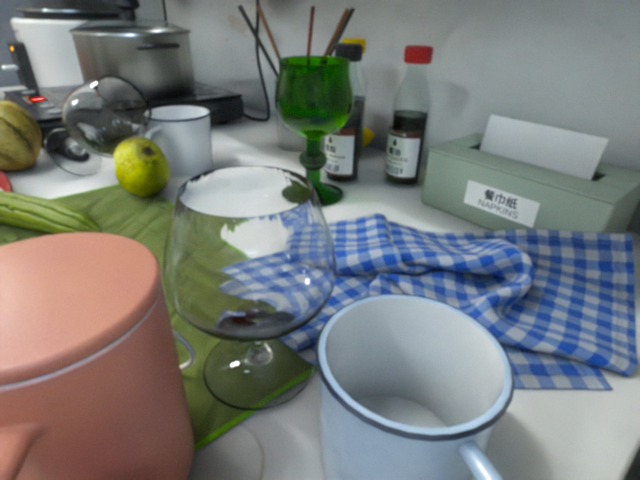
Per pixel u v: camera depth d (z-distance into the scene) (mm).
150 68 722
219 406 254
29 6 908
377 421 158
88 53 705
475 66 550
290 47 807
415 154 545
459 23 547
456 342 221
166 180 500
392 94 663
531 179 413
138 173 472
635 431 248
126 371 150
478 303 319
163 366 171
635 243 449
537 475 223
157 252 405
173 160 573
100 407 146
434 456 161
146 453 171
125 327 143
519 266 345
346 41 576
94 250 177
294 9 766
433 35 580
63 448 144
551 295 358
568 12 454
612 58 439
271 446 233
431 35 582
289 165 636
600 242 384
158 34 705
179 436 194
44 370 127
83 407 141
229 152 683
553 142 441
